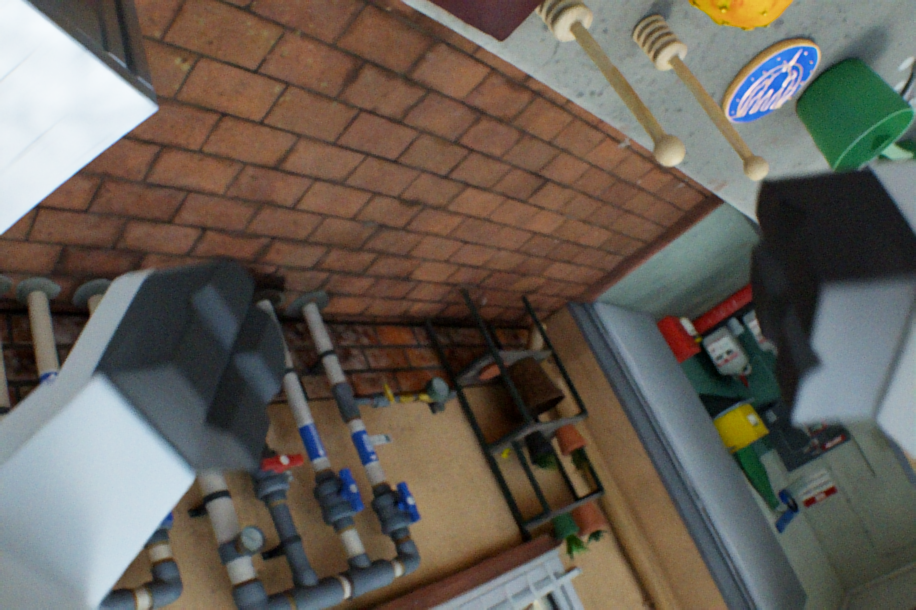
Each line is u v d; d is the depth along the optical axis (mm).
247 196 1523
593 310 3583
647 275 3456
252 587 1391
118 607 1162
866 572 4630
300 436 1917
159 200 1390
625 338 3439
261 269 1824
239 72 1189
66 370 57
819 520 4900
